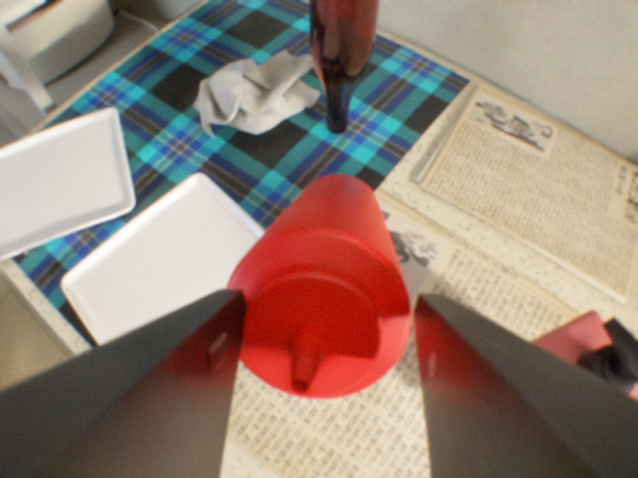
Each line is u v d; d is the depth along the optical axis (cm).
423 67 56.1
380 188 46.9
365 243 11.2
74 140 49.4
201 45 58.2
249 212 45.4
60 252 43.2
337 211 13.6
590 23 40.7
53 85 83.6
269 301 10.6
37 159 48.1
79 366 5.2
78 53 82.8
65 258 42.8
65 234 42.7
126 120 51.7
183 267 41.6
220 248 42.5
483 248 43.5
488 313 40.2
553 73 48.5
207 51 57.5
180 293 40.3
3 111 80.6
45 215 44.4
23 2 66.6
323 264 11.1
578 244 43.1
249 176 47.5
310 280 10.3
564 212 45.0
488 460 5.4
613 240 43.4
